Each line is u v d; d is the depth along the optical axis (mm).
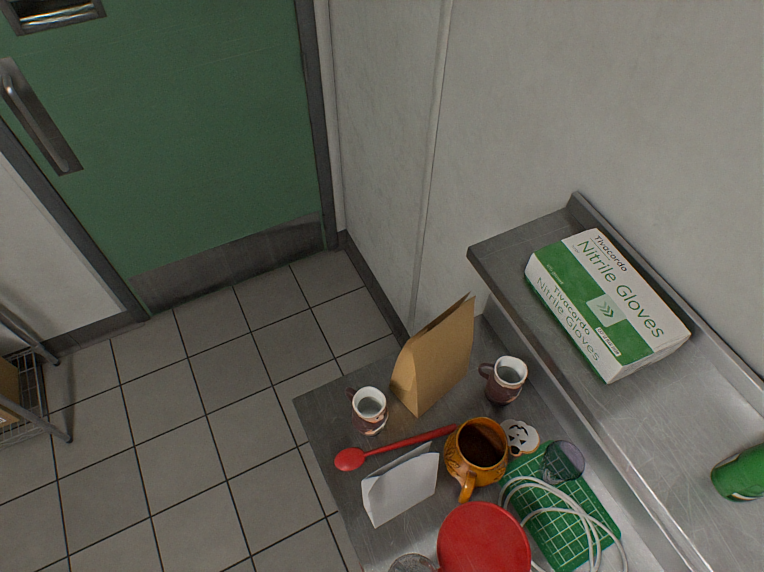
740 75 578
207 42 1563
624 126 752
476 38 997
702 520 628
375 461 1175
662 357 738
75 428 2129
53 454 2071
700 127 645
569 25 775
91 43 1423
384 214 1927
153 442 2097
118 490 1994
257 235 2316
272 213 2254
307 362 2298
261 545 1890
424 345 1022
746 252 652
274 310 2448
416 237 1709
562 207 952
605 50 732
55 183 1690
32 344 2113
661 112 687
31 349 2129
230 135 1851
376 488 925
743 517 630
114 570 1843
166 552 1876
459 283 1525
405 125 1452
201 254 2248
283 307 2458
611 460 1081
